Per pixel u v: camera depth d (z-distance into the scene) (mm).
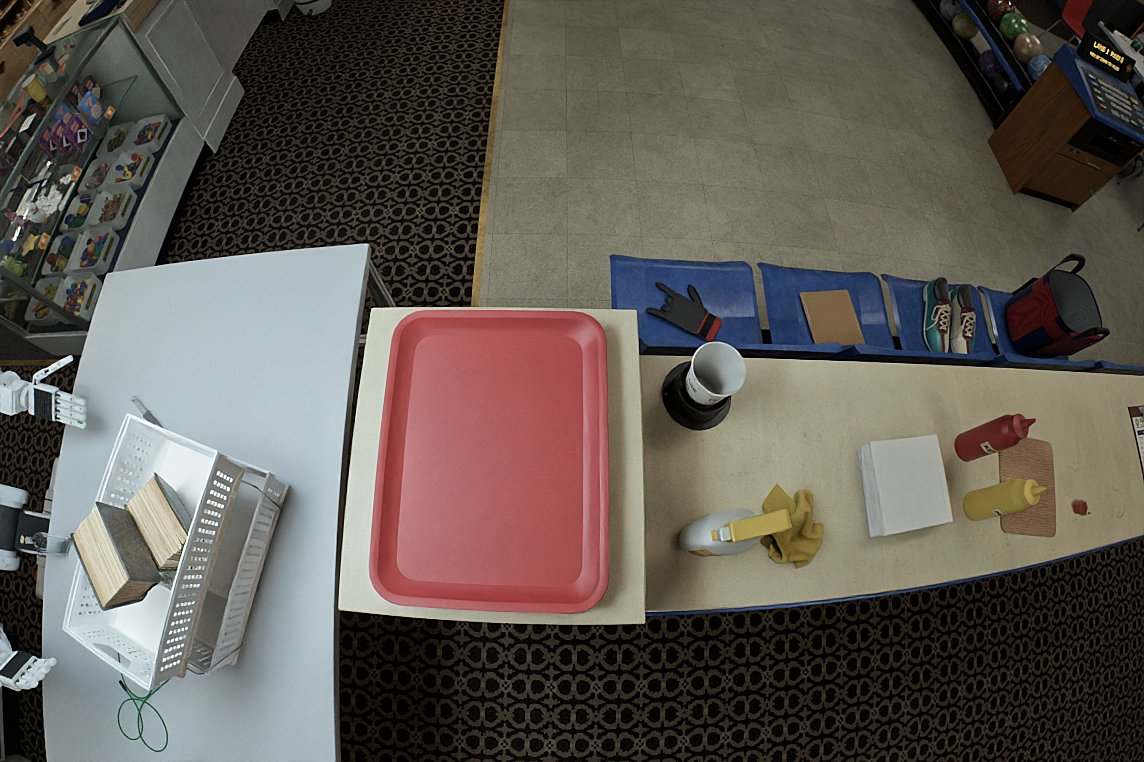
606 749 1443
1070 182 2000
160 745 819
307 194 2175
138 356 1131
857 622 1550
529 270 2014
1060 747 1269
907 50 2646
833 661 1509
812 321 1458
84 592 678
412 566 635
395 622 1586
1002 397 884
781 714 1458
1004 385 893
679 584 788
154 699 855
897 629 1531
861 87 2458
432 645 1562
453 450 685
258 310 1165
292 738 848
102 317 1174
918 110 2420
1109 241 2162
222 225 2135
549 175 2178
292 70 2510
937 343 1404
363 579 643
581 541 645
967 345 1395
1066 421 861
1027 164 2074
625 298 1488
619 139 2253
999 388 891
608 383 731
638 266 1520
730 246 2052
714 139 2261
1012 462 831
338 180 2196
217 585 910
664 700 1494
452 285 1996
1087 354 1888
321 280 1189
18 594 1543
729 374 824
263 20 2692
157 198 1929
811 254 2044
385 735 1456
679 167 2196
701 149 2237
